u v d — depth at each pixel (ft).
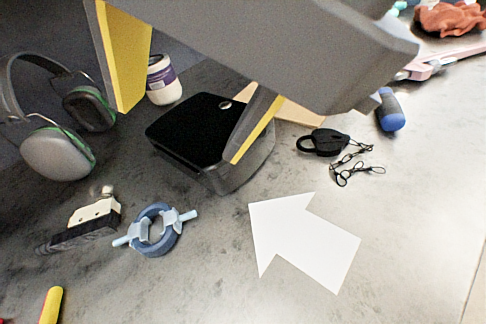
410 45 0.168
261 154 1.049
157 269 0.842
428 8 1.776
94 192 1.235
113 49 0.252
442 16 1.628
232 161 0.377
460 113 1.081
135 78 0.335
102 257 0.929
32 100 1.569
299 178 1.006
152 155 1.368
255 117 0.272
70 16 1.517
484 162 0.872
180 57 2.213
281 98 0.238
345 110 0.218
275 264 0.766
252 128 0.290
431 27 1.684
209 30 0.167
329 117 1.270
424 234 0.734
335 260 0.732
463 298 0.602
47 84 1.588
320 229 0.816
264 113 0.261
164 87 1.662
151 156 1.363
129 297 0.790
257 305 0.691
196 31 0.170
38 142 1.096
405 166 0.934
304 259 0.754
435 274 0.652
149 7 0.165
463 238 0.703
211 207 0.994
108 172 1.339
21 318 0.818
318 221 0.839
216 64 2.245
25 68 1.474
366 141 1.080
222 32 0.166
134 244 0.855
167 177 1.197
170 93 1.719
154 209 0.977
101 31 0.233
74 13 1.524
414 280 0.653
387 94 1.172
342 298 0.658
